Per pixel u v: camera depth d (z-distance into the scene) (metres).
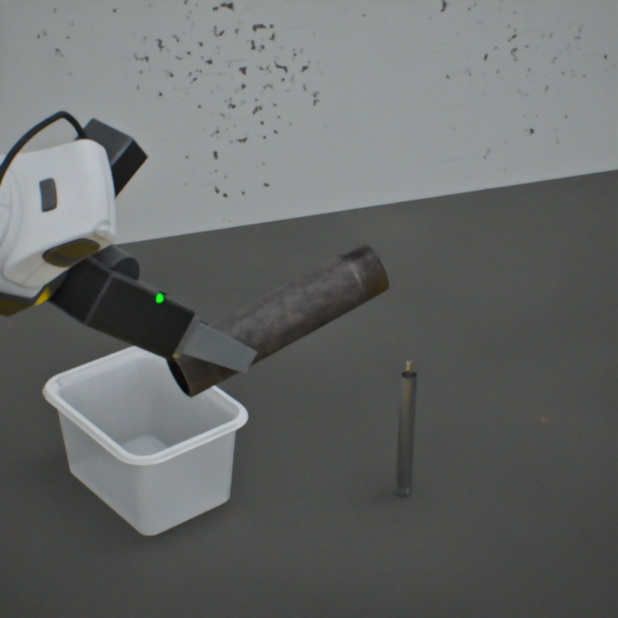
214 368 1.054
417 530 1.406
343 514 1.427
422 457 1.515
